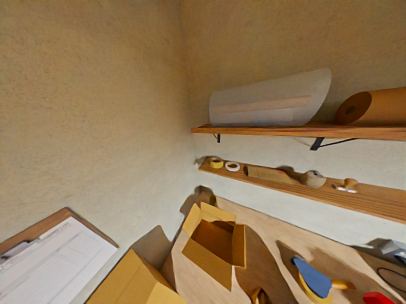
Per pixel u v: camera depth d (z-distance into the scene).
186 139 0.748
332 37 0.334
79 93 0.244
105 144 0.305
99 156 0.296
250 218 0.828
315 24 0.338
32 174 0.203
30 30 0.181
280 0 0.350
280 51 0.403
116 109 0.318
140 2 0.337
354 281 0.500
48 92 0.206
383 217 0.334
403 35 0.280
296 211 0.699
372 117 0.276
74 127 0.245
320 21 0.331
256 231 0.739
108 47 0.280
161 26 0.422
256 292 0.463
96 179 0.298
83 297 0.310
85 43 0.242
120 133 0.339
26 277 0.209
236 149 0.710
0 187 0.177
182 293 0.519
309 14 0.335
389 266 0.532
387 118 0.266
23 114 0.186
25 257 0.205
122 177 0.365
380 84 0.330
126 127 0.353
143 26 0.357
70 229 0.258
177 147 0.656
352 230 0.576
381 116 0.268
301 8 0.337
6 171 0.180
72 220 0.259
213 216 0.747
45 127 0.209
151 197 0.509
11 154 0.182
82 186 0.272
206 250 0.561
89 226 0.294
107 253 0.348
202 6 0.457
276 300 0.474
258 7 0.380
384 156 0.395
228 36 0.459
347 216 0.556
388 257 0.548
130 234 0.429
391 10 0.273
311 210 0.642
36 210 0.213
